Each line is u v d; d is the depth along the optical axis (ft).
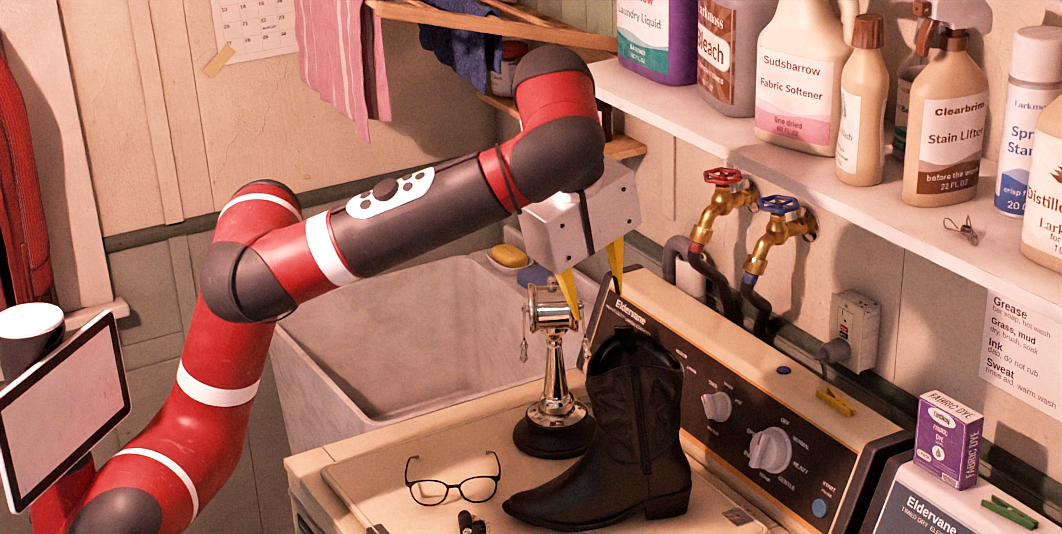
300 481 7.674
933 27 5.593
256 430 10.349
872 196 6.020
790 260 7.765
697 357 7.750
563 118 5.292
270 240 5.504
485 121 10.304
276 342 9.528
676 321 7.923
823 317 7.646
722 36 6.782
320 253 5.417
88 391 6.182
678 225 8.630
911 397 7.181
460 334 10.557
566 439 7.655
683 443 7.788
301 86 9.517
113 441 9.830
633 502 7.038
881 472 6.778
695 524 7.085
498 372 10.322
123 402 6.444
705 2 6.915
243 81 9.309
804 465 7.055
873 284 7.226
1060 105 5.181
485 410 8.230
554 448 7.633
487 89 9.725
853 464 6.802
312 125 9.661
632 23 7.456
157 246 9.450
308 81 8.728
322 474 7.617
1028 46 5.482
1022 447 6.626
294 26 9.325
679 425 6.933
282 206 5.867
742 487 7.394
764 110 6.545
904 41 6.597
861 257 7.251
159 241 9.444
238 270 5.482
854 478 6.783
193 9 8.974
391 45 9.721
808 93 6.334
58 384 5.977
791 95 6.402
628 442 6.874
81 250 9.141
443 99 10.071
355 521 7.312
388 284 10.129
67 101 8.745
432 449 7.765
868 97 5.936
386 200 5.367
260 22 9.204
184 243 9.516
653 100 7.182
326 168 9.832
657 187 8.721
